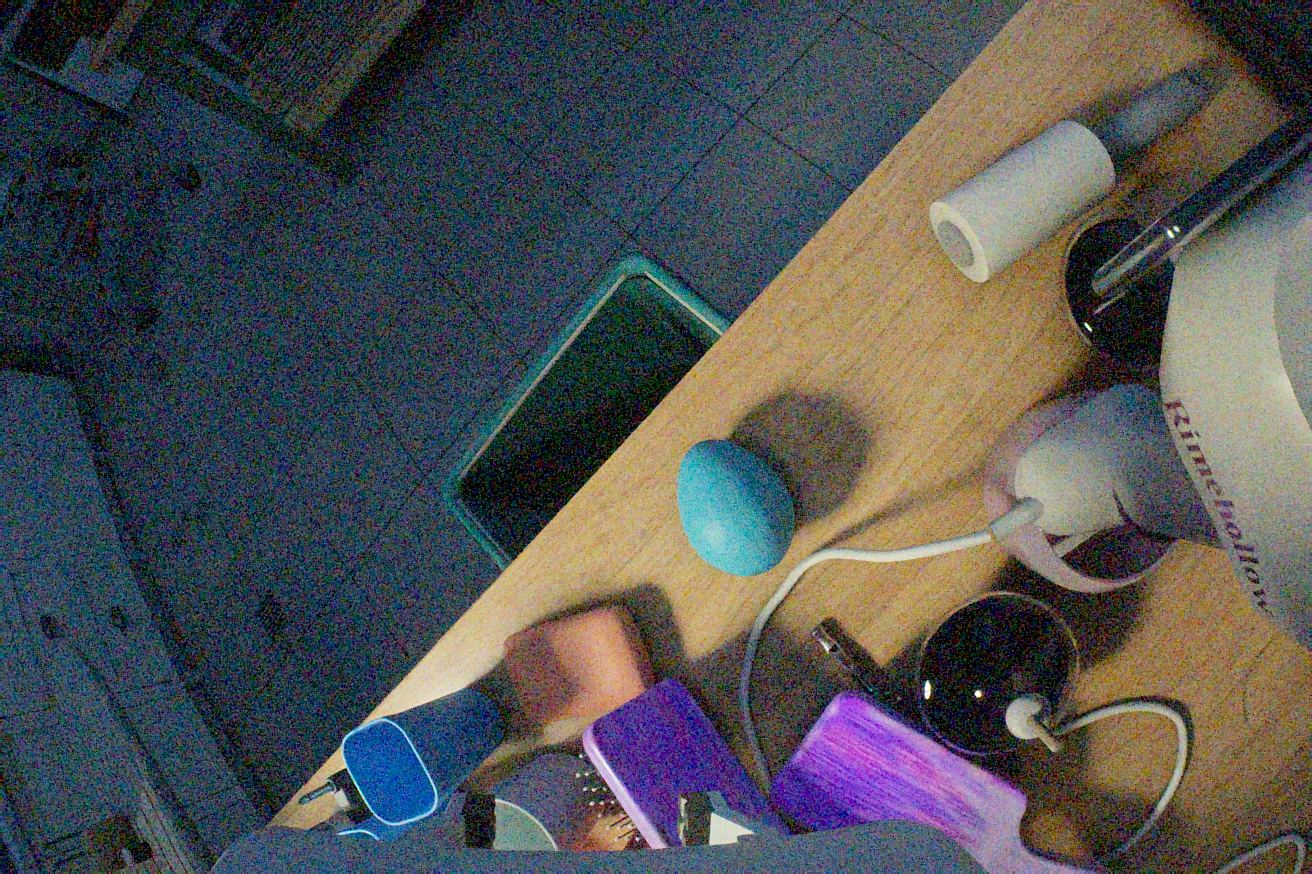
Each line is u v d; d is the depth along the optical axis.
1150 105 0.245
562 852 0.137
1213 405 0.067
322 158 1.584
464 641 0.400
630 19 1.450
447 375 1.526
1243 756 0.221
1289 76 0.218
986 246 0.268
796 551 0.333
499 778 0.382
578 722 0.367
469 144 1.581
